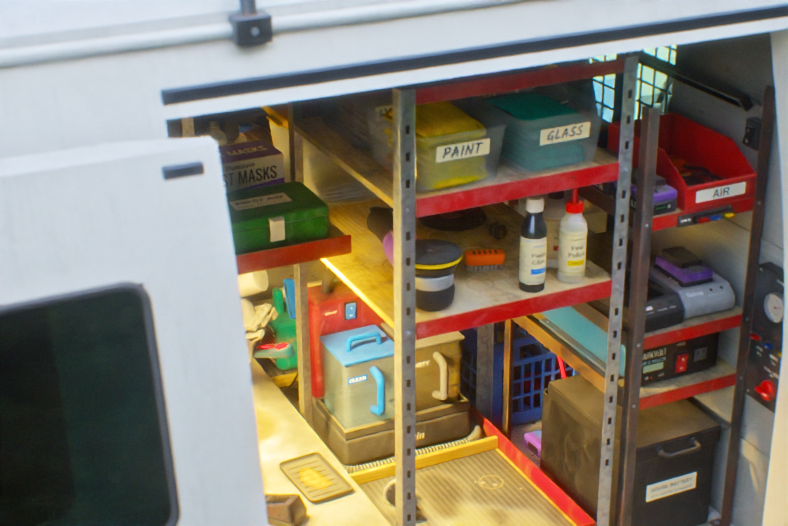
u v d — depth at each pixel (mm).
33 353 2293
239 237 2648
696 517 3136
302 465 3001
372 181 2614
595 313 2937
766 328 2870
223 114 3960
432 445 3364
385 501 3148
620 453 2946
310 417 3241
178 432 1992
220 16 2083
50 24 1993
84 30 2004
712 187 2775
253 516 2069
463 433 3367
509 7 2276
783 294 2801
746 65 2826
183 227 1957
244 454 2041
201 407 2000
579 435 3160
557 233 2809
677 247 3028
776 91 2605
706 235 3052
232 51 2093
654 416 3092
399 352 2615
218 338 1994
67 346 2020
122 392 2065
